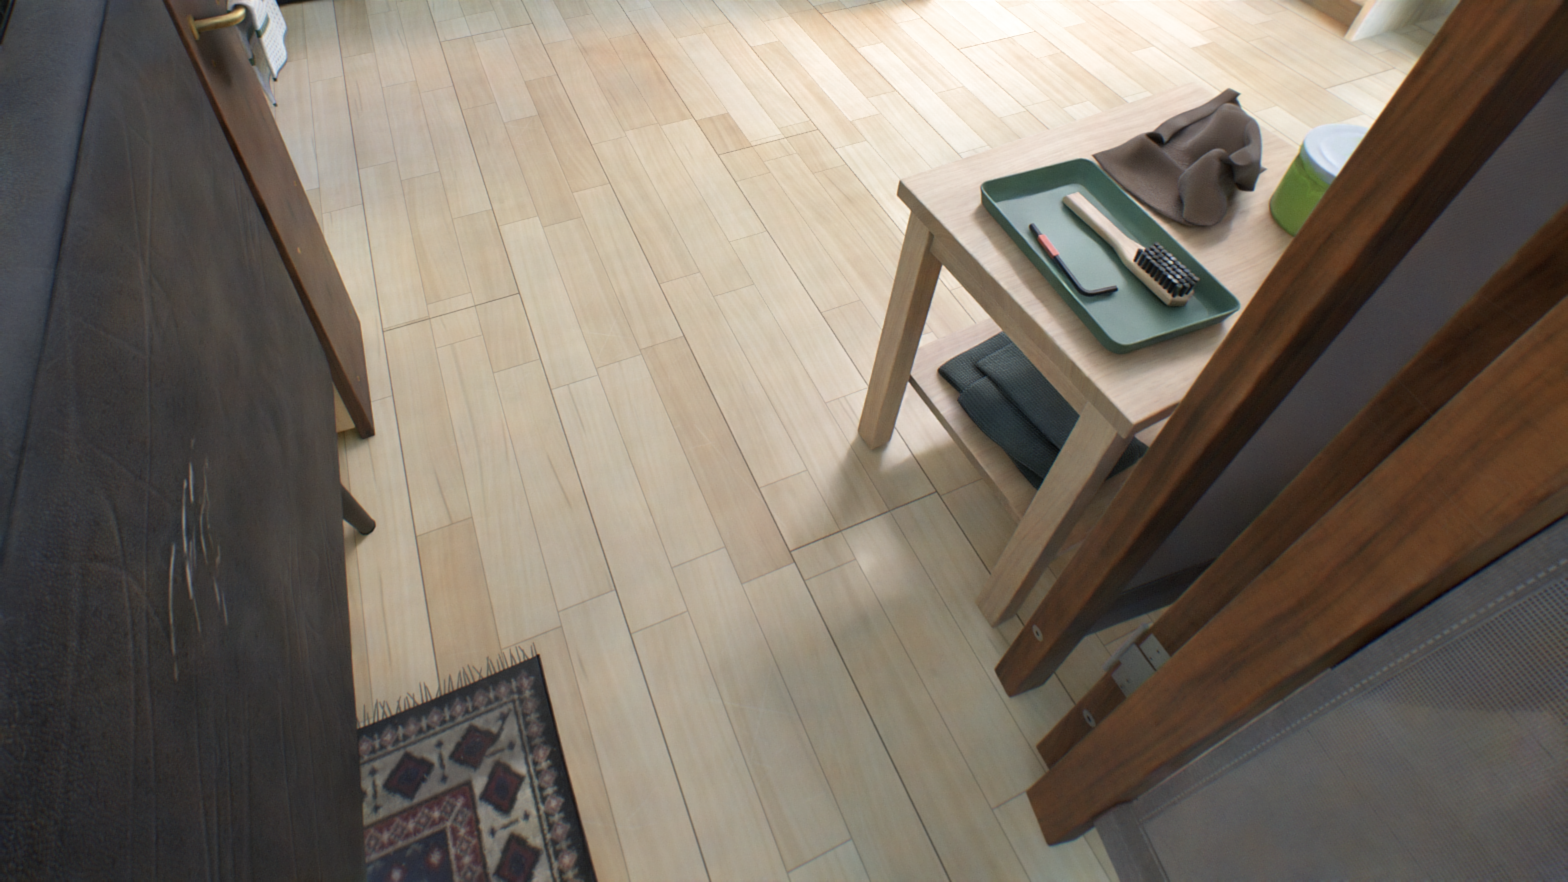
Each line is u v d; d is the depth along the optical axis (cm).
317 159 151.1
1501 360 33.0
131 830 29.9
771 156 151.9
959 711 85.9
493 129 157.6
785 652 90.1
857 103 163.8
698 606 93.7
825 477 105.4
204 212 56.1
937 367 99.7
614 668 88.9
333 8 190.7
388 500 102.9
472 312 125.0
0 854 24.2
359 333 119.5
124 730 30.9
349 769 56.6
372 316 124.4
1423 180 37.8
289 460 61.0
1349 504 40.6
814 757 82.9
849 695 87.0
